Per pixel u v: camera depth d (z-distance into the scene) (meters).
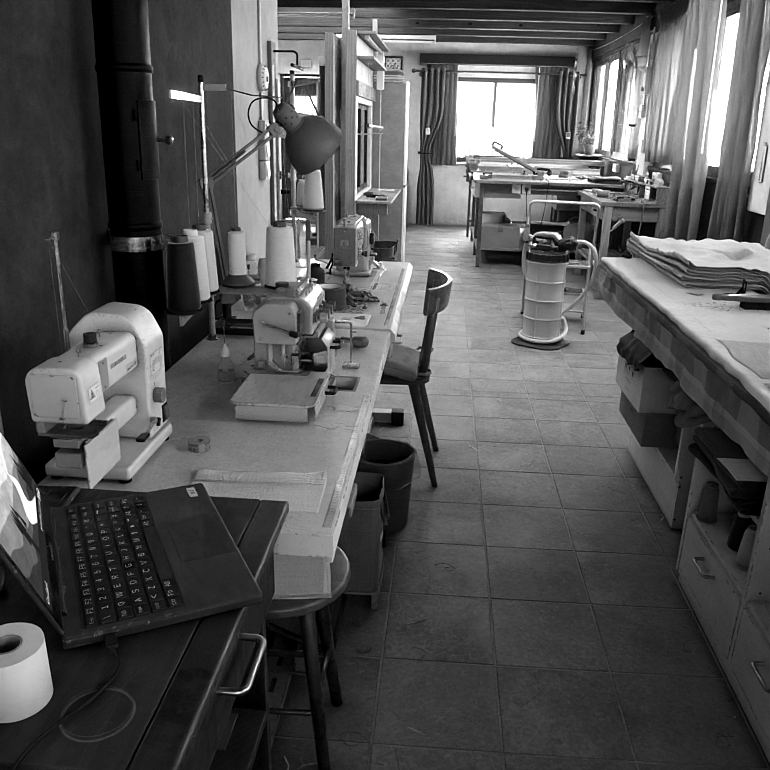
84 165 1.721
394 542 2.582
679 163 5.632
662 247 2.889
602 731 1.776
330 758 1.683
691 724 1.800
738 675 1.856
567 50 10.102
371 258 3.198
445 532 2.654
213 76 2.635
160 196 2.201
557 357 4.735
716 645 2.015
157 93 2.133
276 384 1.637
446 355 4.717
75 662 0.743
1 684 0.648
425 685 1.917
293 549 1.142
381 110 6.526
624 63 6.786
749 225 4.582
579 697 1.885
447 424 3.622
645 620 2.192
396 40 9.175
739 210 4.498
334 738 1.740
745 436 1.471
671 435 2.877
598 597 2.299
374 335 2.208
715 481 2.257
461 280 7.056
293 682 1.916
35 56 1.483
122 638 0.780
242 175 3.088
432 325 2.787
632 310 2.374
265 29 3.337
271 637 2.084
